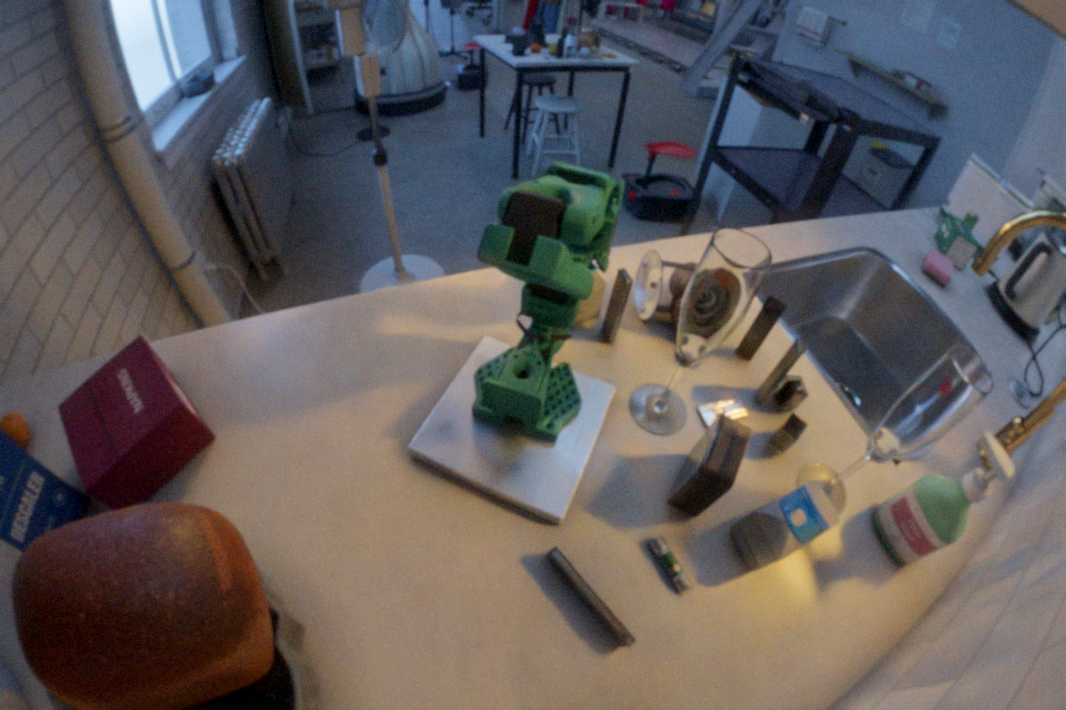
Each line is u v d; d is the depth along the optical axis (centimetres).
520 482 36.4
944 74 170.7
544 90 386.9
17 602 8.0
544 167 269.0
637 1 854.0
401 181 248.0
